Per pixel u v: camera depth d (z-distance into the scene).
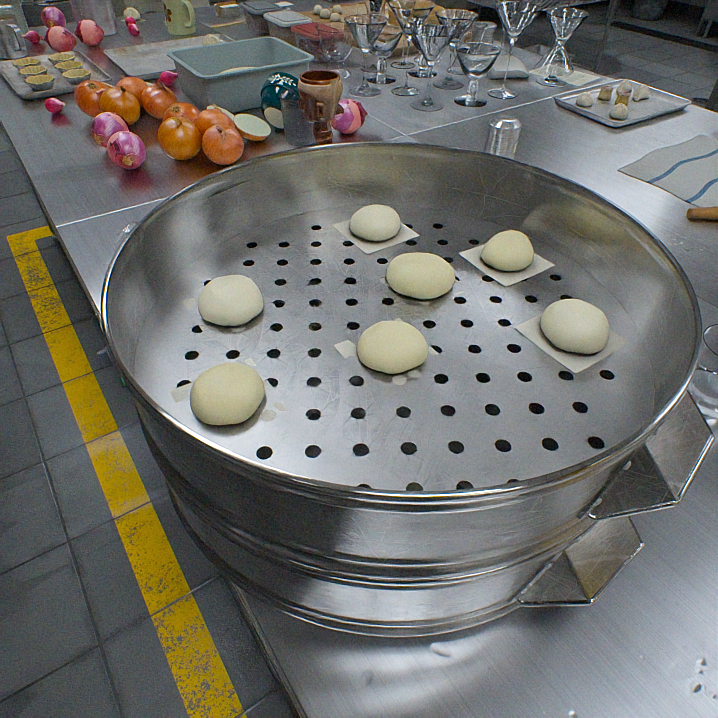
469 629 0.490
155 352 0.532
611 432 0.467
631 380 0.512
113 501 1.484
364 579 0.397
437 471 0.436
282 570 0.429
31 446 1.614
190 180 1.122
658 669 0.468
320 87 0.976
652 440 0.383
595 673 0.466
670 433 0.395
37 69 1.569
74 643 1.223
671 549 0.548
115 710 1.130
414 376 0.513
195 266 0.639
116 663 1.194
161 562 1.361
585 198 0.608
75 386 1.791
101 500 1.486
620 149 1.261
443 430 0.466
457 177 0.704
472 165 0.686
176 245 0.608
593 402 0.491
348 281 0.812
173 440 0.383
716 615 0.502
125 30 1.974
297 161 0.681
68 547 1.387
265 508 0.368
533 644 0.482
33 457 1.586
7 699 1.142
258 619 0.494
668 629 0.492
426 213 0.736
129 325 0.520
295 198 0.713
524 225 0.692
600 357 0.534
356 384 0.659
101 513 1.458
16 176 2.880
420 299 0.599
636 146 1.275
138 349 0.535
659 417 0.364
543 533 0.393
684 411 0.411
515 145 1.170
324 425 0.469
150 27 2.009
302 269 0.637
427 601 0.429
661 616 0.501
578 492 0.367
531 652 0.477
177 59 1.390
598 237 0.610
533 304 0.594
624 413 0.482
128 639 1.230
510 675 0.464
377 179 0.725
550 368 0.523
